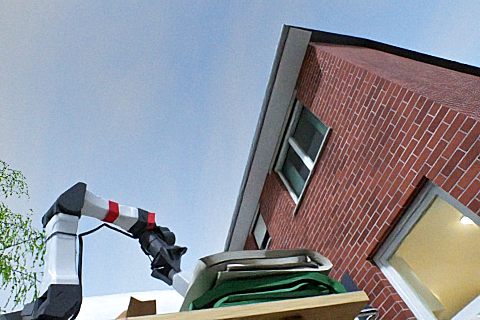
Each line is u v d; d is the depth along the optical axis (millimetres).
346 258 3428
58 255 617
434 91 2983
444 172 2319
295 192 5307
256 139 5386
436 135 2401
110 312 2987
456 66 6945
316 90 4264
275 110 5132
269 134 5404
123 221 863
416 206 2662
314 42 5051
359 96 3346
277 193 5431
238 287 533
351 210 3387
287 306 493
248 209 6453
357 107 3371
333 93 3847
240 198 6182
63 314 526
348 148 3496
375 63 4207
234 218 6510
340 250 3545
